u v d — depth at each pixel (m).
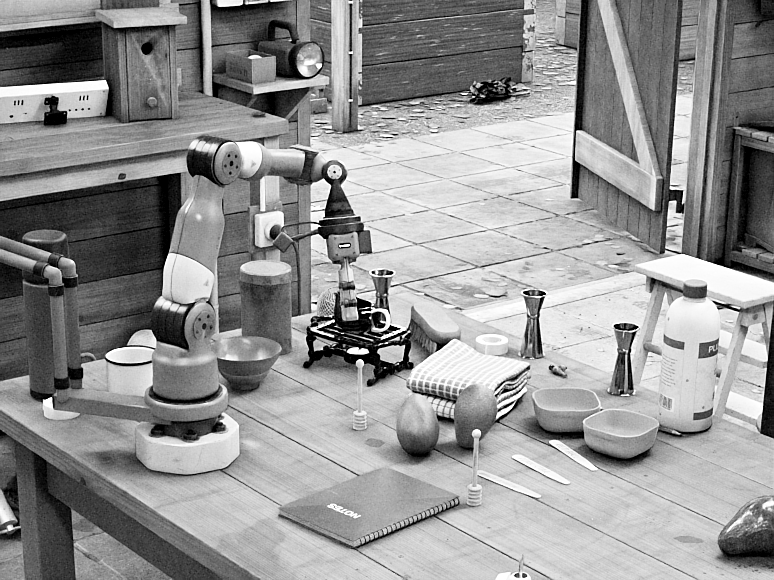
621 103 6.651
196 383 2.549
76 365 2.619
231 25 4.829
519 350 3.093
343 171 2.668
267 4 4.878
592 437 2.644
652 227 6.485
